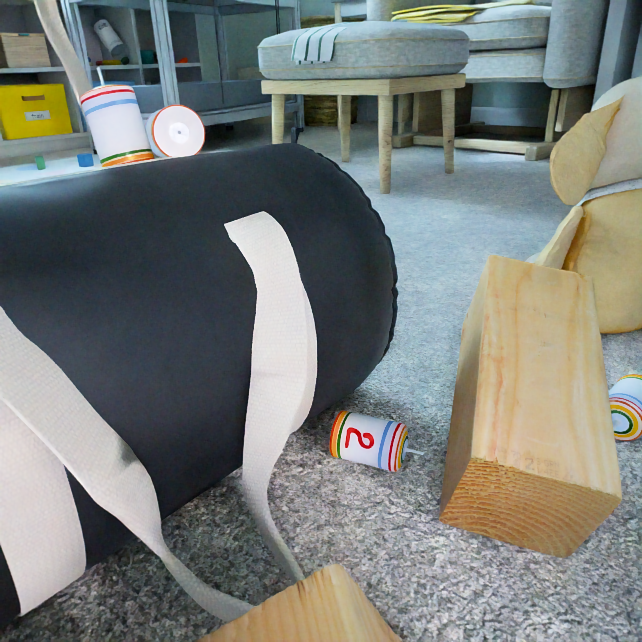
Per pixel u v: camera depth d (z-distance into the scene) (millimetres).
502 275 441
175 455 331
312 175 443
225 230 364
